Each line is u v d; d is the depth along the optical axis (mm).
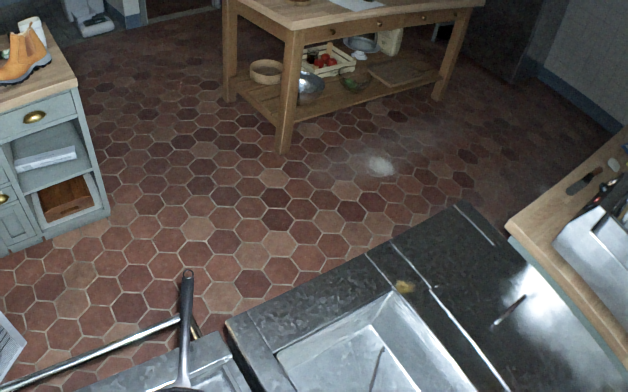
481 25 2898
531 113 2656
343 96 2466
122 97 3038
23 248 2142
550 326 687
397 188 2206
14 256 2120
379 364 862
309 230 2065
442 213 926
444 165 2305
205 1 4328
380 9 1842
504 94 2842
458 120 2606
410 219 2051
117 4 3867
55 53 1675
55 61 1620
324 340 837
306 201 2195
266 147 2515
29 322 1855
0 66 1663
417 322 757
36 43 1506
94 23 3841
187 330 718
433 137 2489
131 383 762
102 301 1900
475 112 2670
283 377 716
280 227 2094
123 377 771
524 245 862
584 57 2461
